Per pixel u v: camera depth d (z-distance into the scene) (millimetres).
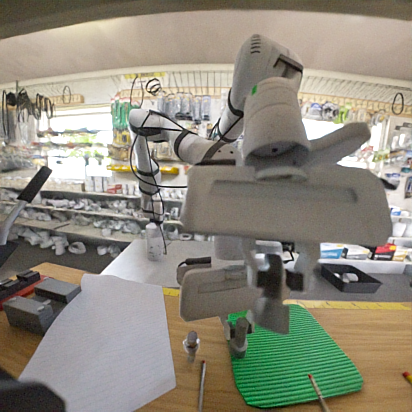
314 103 1209
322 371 157
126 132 1430
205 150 235
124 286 301
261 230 107
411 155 1187
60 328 183
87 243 1832
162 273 562
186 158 275
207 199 121
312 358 173
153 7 74
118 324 210
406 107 1194
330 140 104
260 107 127
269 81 128
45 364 142
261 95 129
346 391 136
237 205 115
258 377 153
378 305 268
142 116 310
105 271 525
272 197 115
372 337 200
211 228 114
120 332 196
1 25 79
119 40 1104
